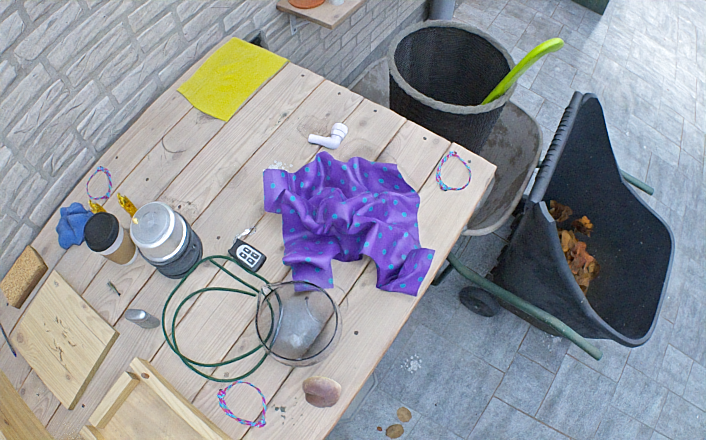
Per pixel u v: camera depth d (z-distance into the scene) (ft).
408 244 2.152
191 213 2.327
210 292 2.130
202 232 2.277
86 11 2.033
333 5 3.592
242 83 2.741
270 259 2.214
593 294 5.177
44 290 2.032
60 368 1.841
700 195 6.275
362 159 2.336
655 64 7.786
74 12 1.952
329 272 2.171
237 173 2.445
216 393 1.904
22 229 2.363
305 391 1.834
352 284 2.169
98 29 2.194
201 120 2.618
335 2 3.558
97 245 1.853
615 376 4.979
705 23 9.008
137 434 1.746
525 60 2.798
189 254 2.128
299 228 2.245
